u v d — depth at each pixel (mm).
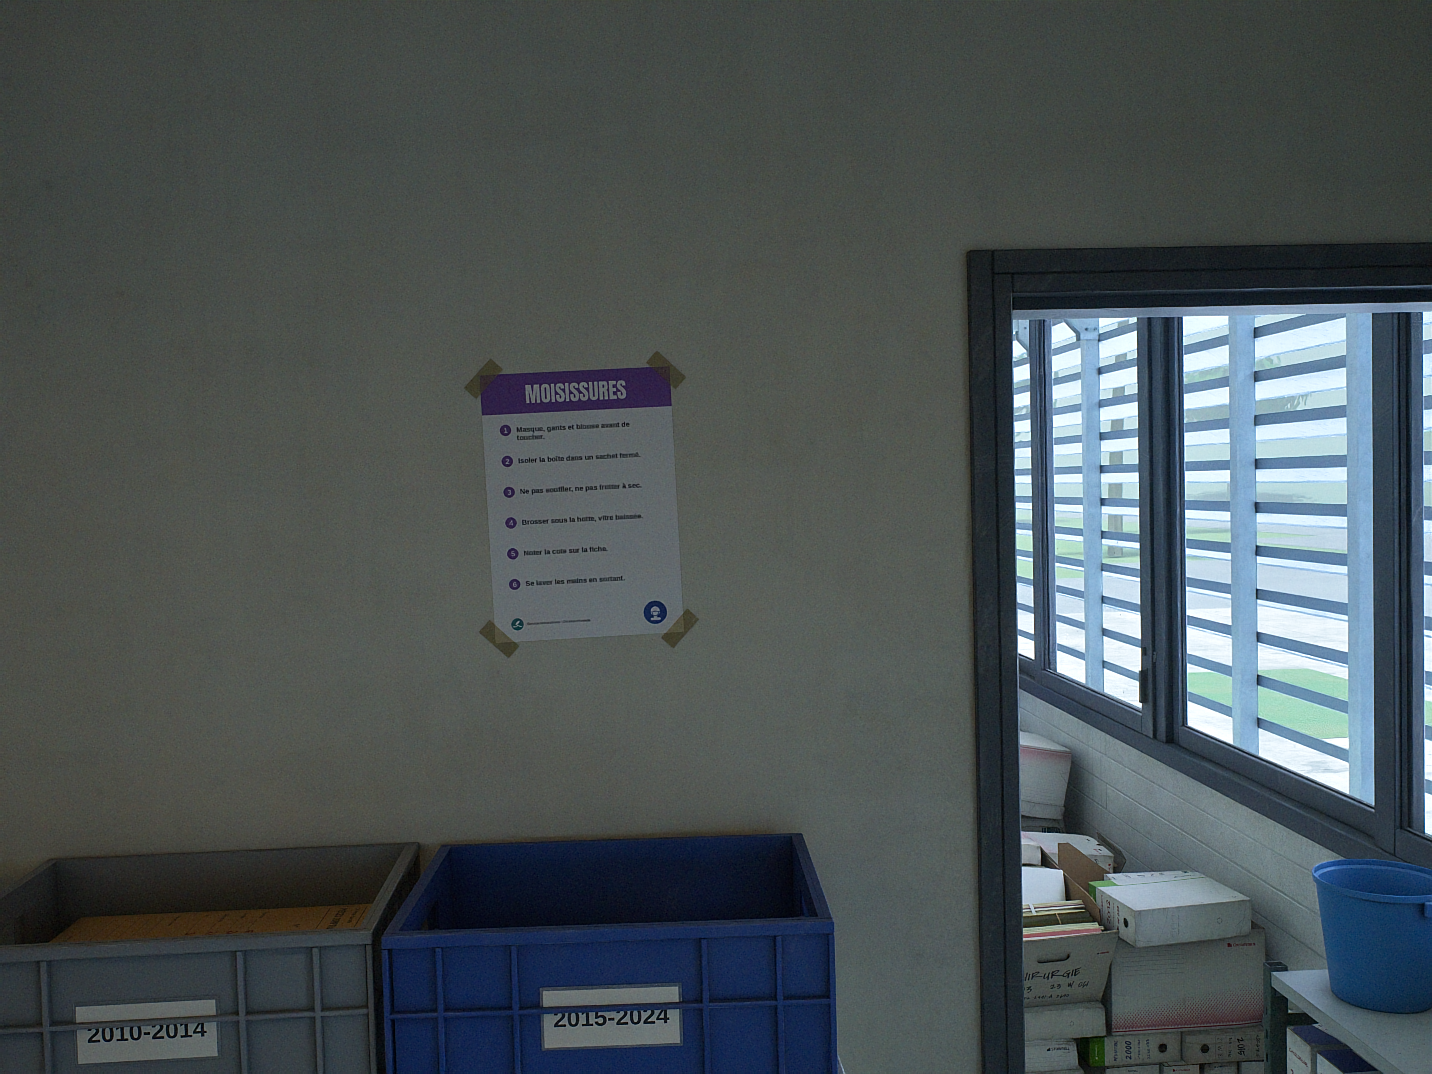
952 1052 1530
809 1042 1188
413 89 1449
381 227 1453
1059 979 3501
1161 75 1497
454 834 1485
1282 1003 2803
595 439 1475
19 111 1425
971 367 1487
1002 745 1507
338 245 1451
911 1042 1526
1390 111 1515
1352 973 2601
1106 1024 3613
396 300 1457
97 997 1174
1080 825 5194
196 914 1413
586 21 1457
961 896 1523
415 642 1474
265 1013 1180
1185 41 1497
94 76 1428
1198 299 1544
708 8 1464
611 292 1471
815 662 1502
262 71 1439
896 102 1481
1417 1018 2543
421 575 1471
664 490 1482
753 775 1503
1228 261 1499
